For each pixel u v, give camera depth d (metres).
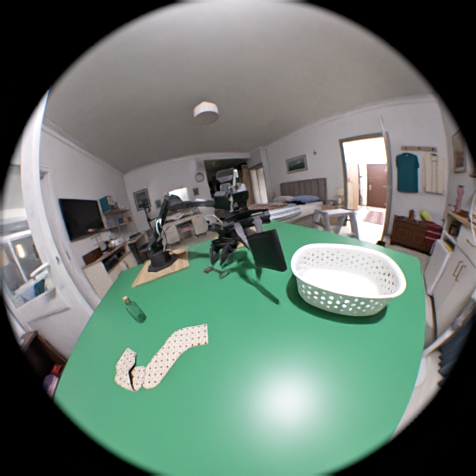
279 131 2.590
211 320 0.285
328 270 0.351
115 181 2.021
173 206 0.449
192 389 0.124
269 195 4.440
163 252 0.602
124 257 1.518
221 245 0.554
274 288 0.359
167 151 2.488
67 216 0.590
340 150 1.841
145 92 0.592
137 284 0.467
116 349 0.167
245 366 0.167
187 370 0.160
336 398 0.069
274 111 1.664
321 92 0.921
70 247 0.635
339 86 0.661
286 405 0.087
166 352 0.192
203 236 3.881
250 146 3.615
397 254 0.286
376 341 0.115
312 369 0.131
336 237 0.574
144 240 2.603
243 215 0.372
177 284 0.458
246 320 0.272
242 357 0.186
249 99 1.286
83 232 0.883
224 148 3.435
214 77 0.735
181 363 0.173
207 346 0.215
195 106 1.234
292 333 0.213
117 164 1.833
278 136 2.924
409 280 0.170
